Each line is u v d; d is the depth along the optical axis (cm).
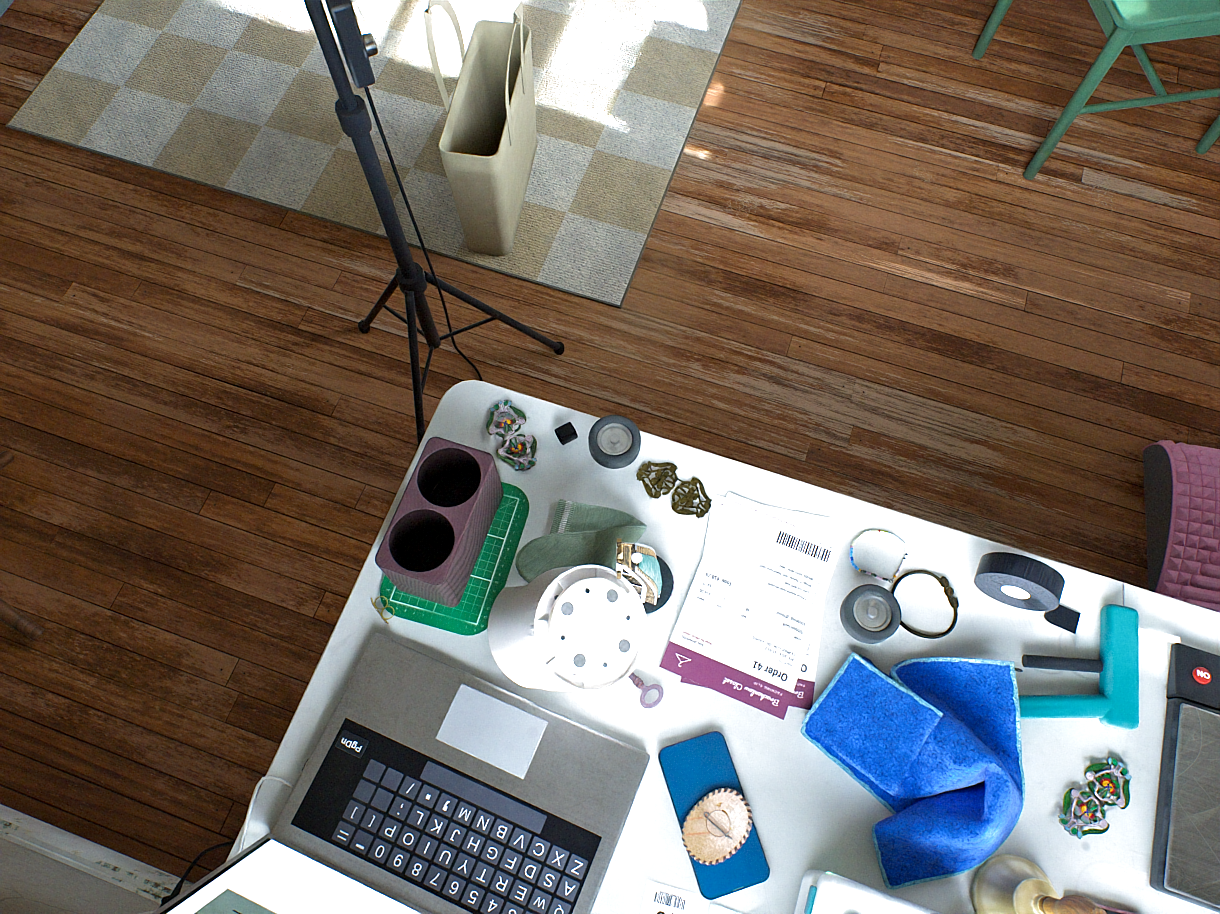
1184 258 204.0
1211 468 172.2
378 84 223.8
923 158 215.3
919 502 180.9
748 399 190.0
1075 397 190.2
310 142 216.6
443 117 219.6
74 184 212.4
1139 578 174.7
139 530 178.7
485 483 92.6
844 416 188.4
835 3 235.5
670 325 197.1
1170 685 93.3
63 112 220.3
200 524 179.2
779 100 222.5
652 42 229.3
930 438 186.5
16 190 211.7
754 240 206.0
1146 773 91.1
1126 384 191.4
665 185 211.4
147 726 163.9
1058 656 95.7
